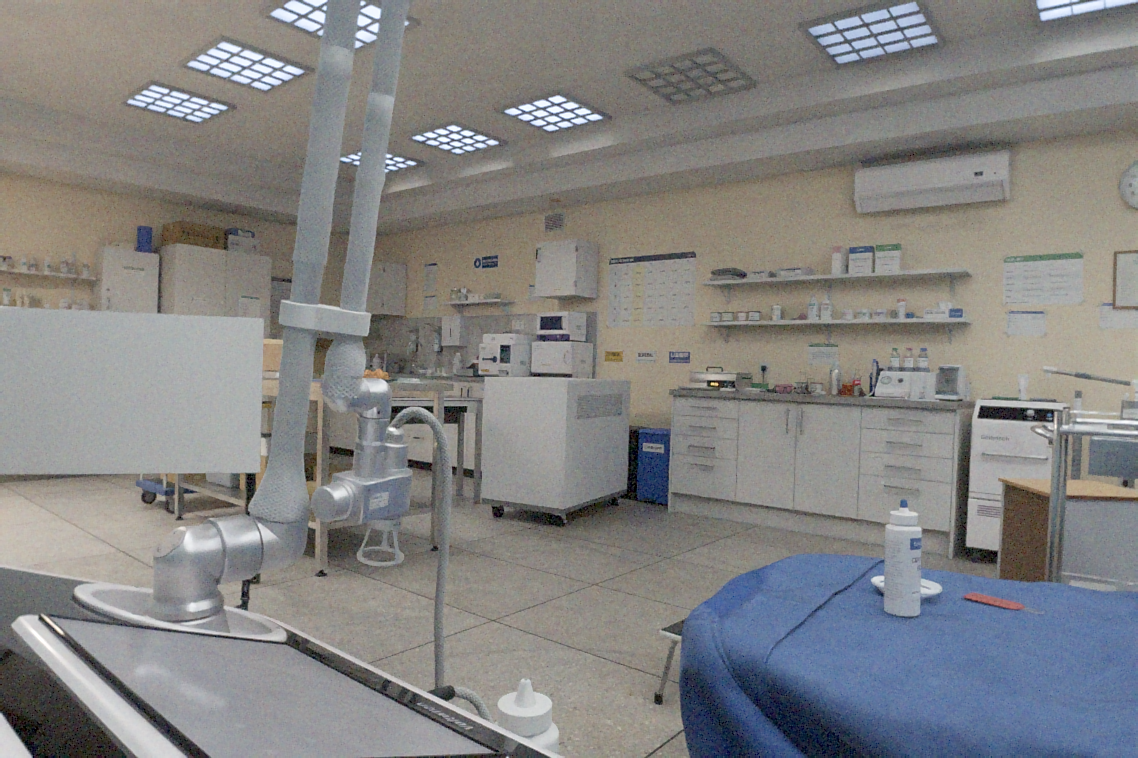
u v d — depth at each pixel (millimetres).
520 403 4545
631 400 5939
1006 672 851
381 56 558
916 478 4032
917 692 824
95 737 264
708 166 4999
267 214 7053
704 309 5521
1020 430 3680
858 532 4297
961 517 4084
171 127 5612
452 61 4307
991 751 736
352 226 575
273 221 7386
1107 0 3225
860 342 4777
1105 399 3904
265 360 4102
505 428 4598
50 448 2493
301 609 2809
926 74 3872
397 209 7184
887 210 4570
